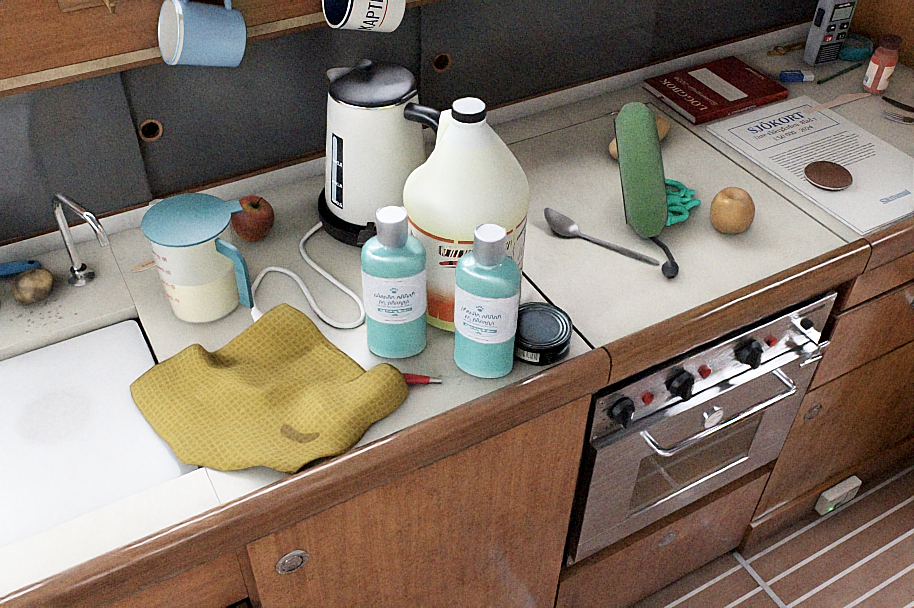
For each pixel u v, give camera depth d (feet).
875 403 5.554
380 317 3.450
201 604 3.363
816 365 4.644
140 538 2.917
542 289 3.950
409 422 3.369
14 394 3.513
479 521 3.925
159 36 3.702
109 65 3.710
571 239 4.221
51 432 3.374
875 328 4.833
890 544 6.022
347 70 4.016
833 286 4.157
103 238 3.495
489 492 3.813
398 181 3.987
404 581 3.916
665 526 5.062
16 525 3.068
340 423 3.257
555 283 3.982
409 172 4.001
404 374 3.477
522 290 3.943
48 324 3.736
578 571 4.840
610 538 4.673
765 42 5.724
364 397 3.319
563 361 3.621
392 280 3.310
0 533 3.043
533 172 4.638
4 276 3.907
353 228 4.128
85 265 3.934
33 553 2.929
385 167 3.921
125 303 3.840
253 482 3.153
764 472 5.355
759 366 4.416
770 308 3.969
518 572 4.447
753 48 5.701
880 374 5.291
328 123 3.935
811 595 5.731
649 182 4.148
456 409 3.335
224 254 3.512
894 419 5.929
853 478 6.073
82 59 3.641
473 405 3.351
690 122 5.033
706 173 4.656
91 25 3.577
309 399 3.364
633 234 4.257
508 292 3.225
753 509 5.618
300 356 3.597
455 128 3.272
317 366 3.556
